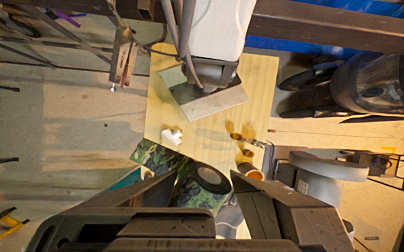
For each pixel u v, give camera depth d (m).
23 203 1.122
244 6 0.072
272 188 0.057
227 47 0.100
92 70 1.050
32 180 1.111
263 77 0.287
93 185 1.157
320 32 0.270
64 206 1.152
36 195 1.125
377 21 0.255
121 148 1.149
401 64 0.427
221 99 0.273
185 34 0.070
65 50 1.046
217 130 0.289
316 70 0.780
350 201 1.395
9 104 1.047
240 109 0.290
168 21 0.076
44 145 1.095
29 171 1.103
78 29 1.041
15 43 1.013
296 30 0.269
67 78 1.065
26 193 1.117
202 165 0.123
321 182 0.306
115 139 1.138
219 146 0.293
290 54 1.201
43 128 1.083
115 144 1.142
